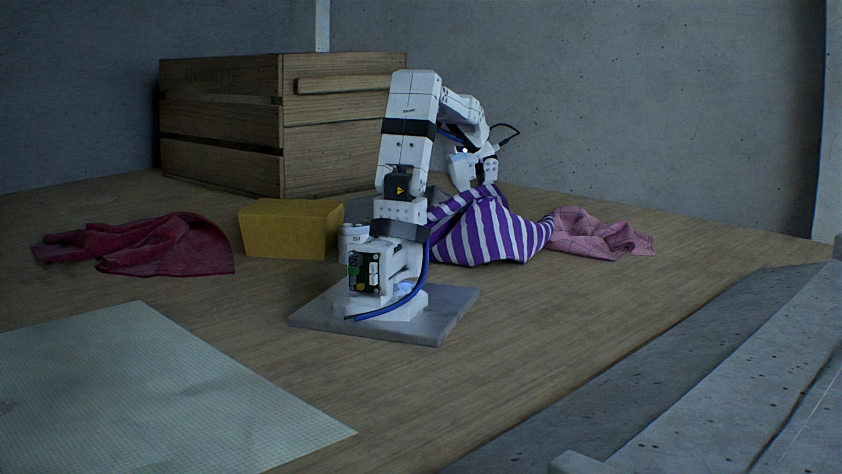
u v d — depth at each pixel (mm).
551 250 1095
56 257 972
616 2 1417
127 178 1660
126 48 1673
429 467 521
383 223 805
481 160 1027
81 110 1617
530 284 938
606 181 1520
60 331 733
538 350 734
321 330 772
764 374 566
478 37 1670
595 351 731
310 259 1029
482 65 1678
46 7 1480
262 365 684
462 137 997
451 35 1722
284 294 883
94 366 655
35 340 703
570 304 867
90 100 1630
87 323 761
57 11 1505
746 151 1297
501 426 582
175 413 579
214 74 1447
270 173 1366
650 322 809
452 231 1008
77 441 517
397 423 585
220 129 1463
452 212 1017
